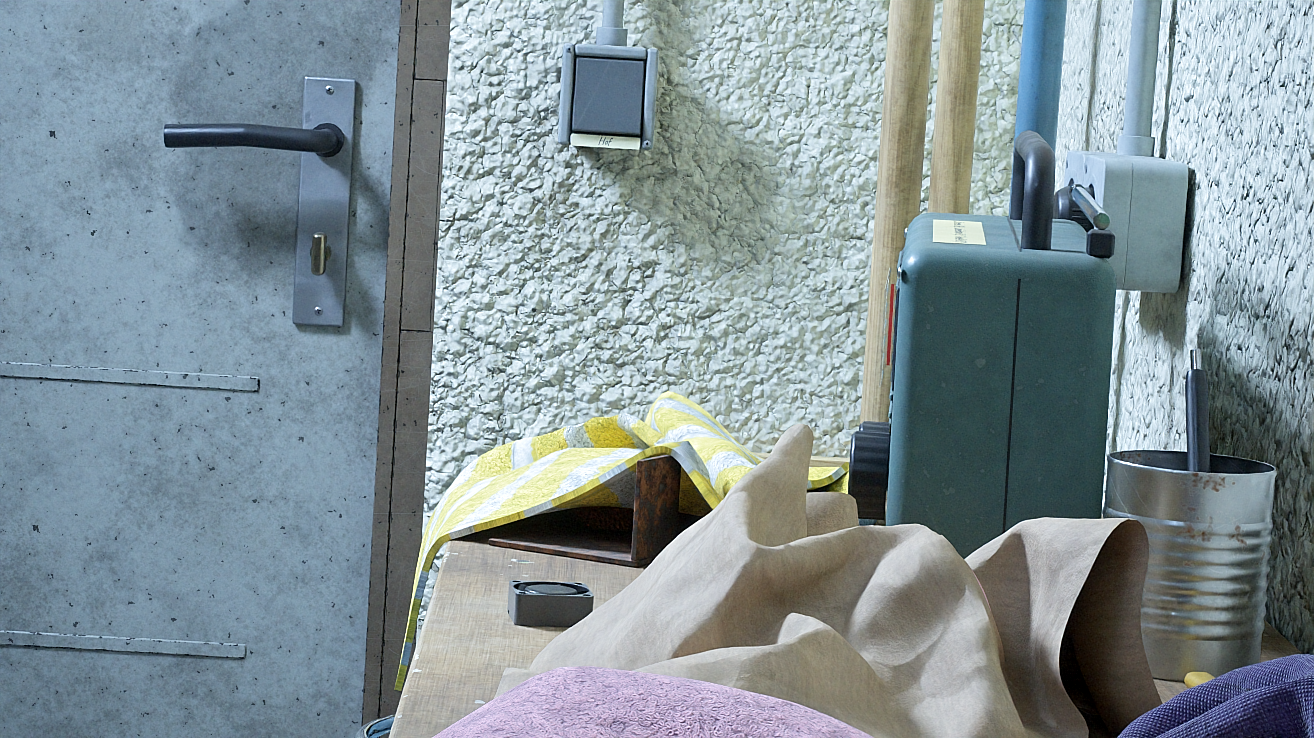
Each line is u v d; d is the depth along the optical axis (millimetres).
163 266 2538
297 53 2522
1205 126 1660
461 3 2333
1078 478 1384
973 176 2350
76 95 2523
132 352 2545
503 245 2349
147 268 2538
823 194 2353
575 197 2347
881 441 1424
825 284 2355
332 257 2534
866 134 2346
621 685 855
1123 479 1275
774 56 2337
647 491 1458
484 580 1397
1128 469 1272
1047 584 1144
